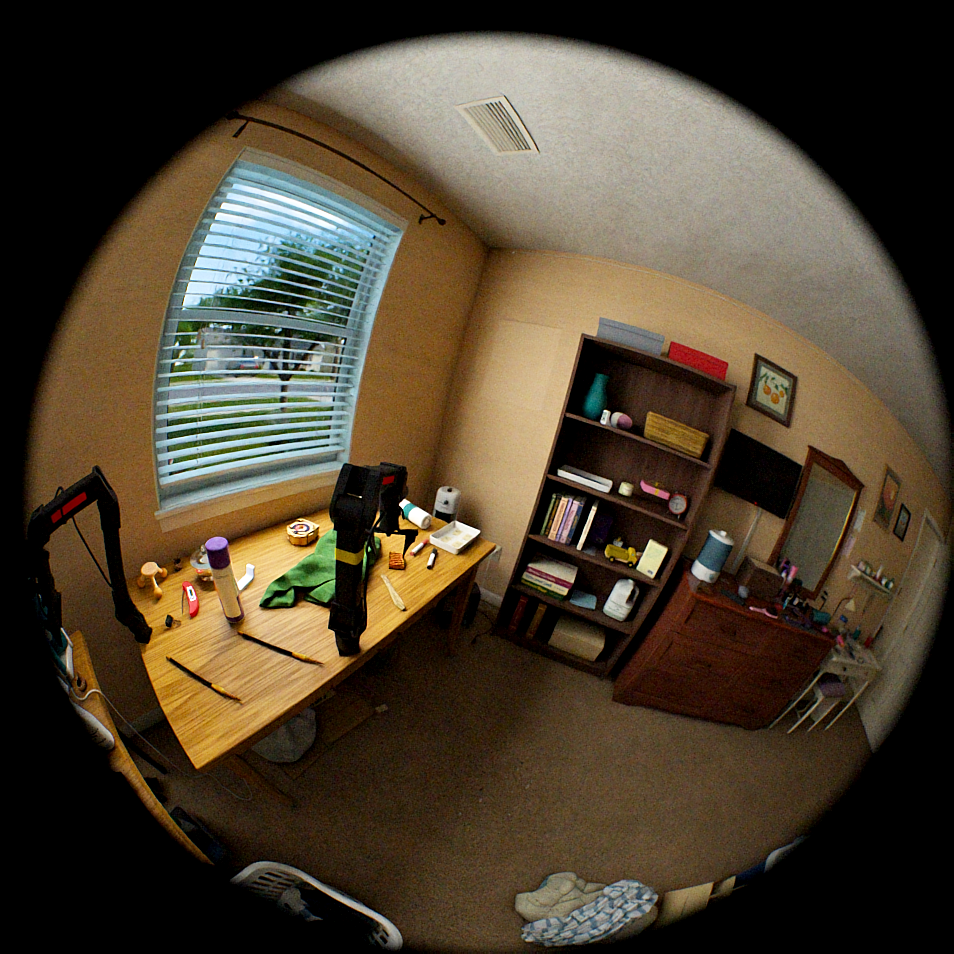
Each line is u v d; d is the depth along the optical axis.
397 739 0.997
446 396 1.927
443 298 1.477
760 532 1.301
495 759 1.003
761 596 1.133
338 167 0.508
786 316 0.857
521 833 0.628
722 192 0.384
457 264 1.425
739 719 1.052
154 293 0.274
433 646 1.628
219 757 0.225
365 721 1.034
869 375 0.564
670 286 1.230
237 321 0.621
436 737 1.063
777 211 0.278
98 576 0.285
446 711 1.221
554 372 1.649
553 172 0.672
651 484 1.429
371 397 1.349
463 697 1.329
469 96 0.261
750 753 0.840
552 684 1.518
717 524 1.425
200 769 0.167
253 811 0.352
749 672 1.019
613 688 1.522
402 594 0.917
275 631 0.599
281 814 0.415
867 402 0.696
